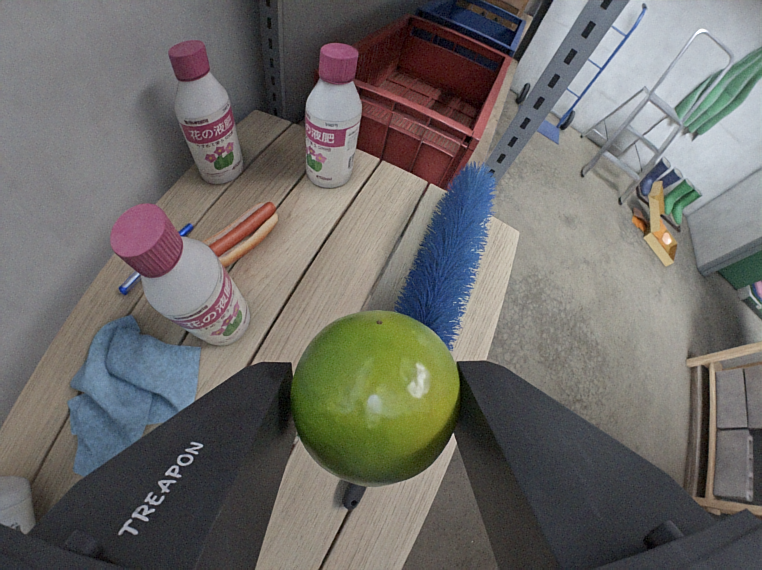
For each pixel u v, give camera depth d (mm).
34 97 172
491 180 417
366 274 412
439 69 801
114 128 277
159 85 305
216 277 235
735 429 1096
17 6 120
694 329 1655
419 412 68
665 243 1913
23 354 258
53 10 145
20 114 167
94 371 255
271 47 412
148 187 383
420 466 73
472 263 372
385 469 69
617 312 1521
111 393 257
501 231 491
